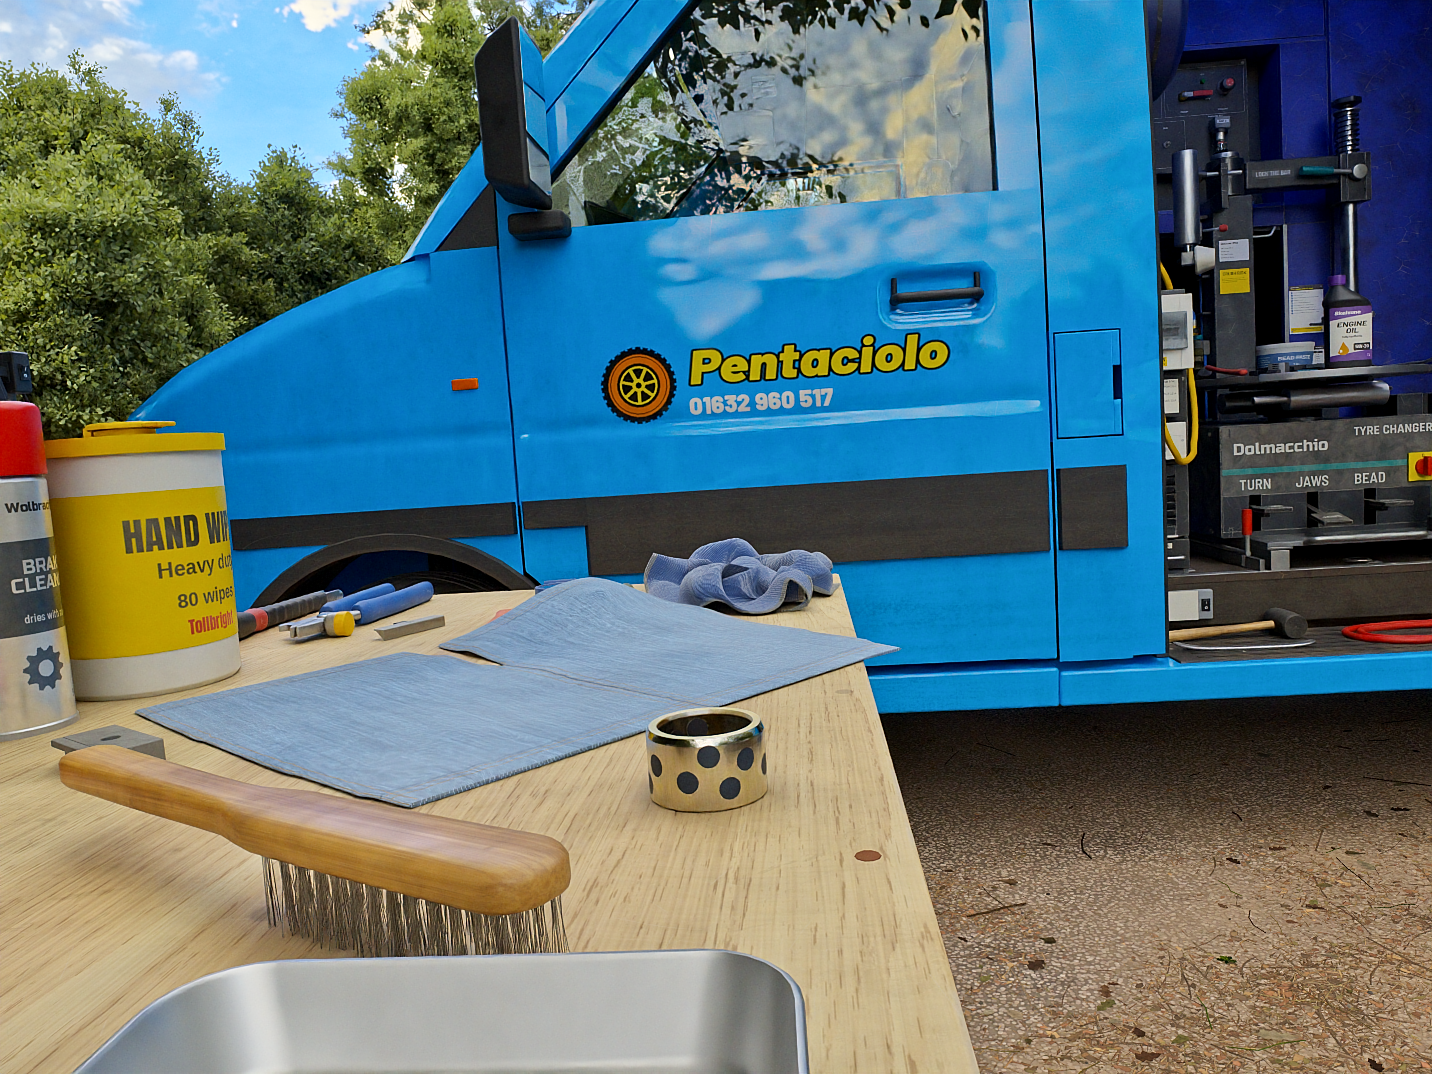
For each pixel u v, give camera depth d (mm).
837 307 2069
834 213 2053
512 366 2144
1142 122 2014
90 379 25704
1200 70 3097
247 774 484
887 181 32073
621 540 2150
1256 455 2443
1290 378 2330
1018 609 2100
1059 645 2101
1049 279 2025
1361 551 2564
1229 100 3099
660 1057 214
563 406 2143
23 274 25330
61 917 333
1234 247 2905
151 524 665
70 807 449
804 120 3386
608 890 331
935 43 3409
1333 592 2335
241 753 514
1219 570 2414
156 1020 205
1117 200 1999
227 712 604
